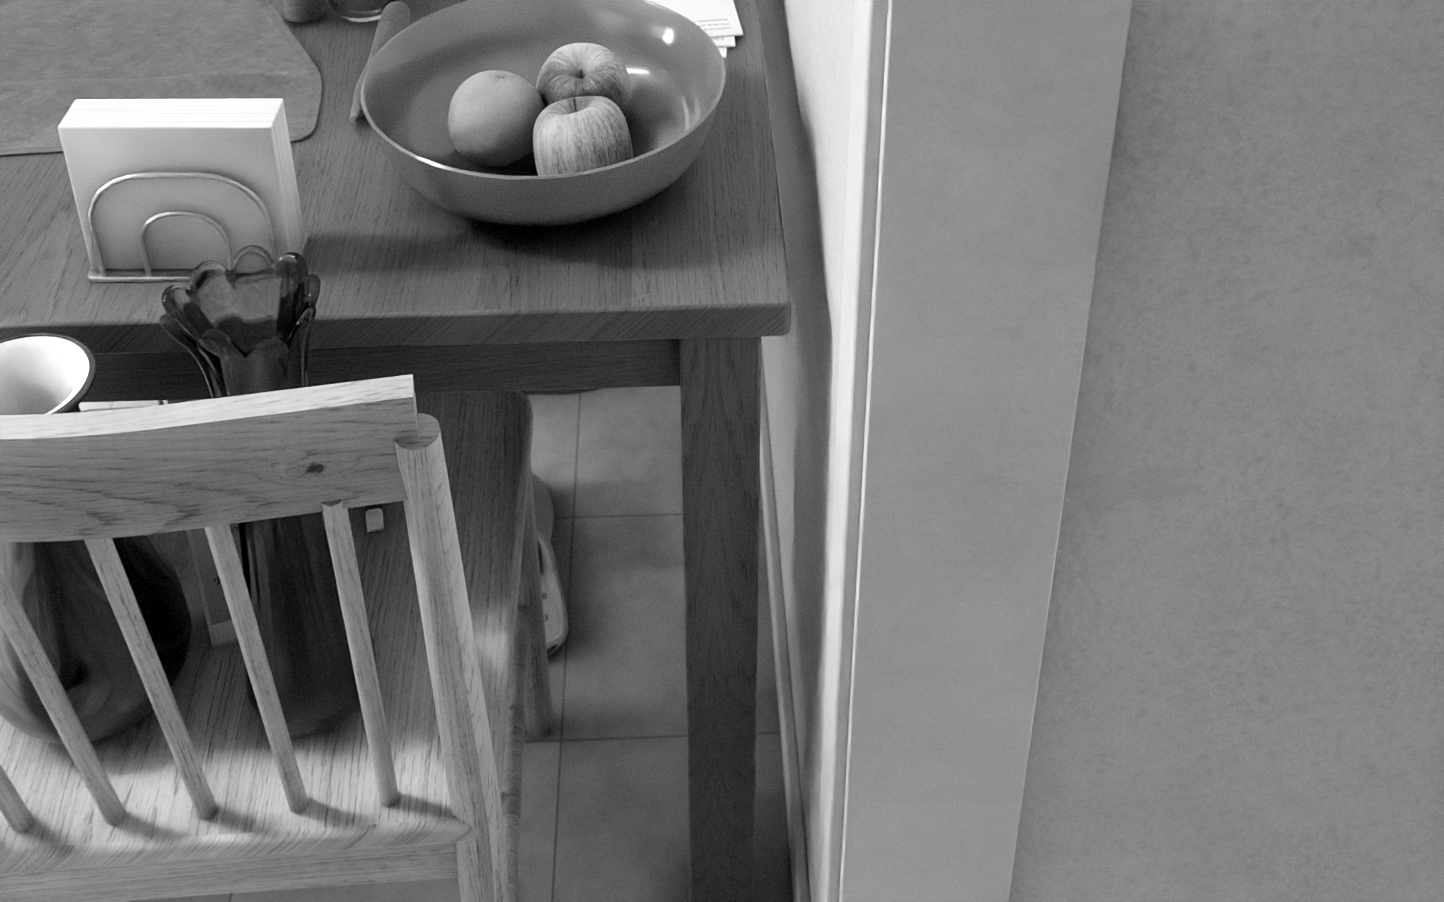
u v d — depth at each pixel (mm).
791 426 1622
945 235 896
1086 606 1071
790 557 1674
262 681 1024
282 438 888
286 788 1112
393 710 1206
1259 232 926
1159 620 1080
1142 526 1037
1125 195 910
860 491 994
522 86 1274
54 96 1371
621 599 1859
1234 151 898
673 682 1762
